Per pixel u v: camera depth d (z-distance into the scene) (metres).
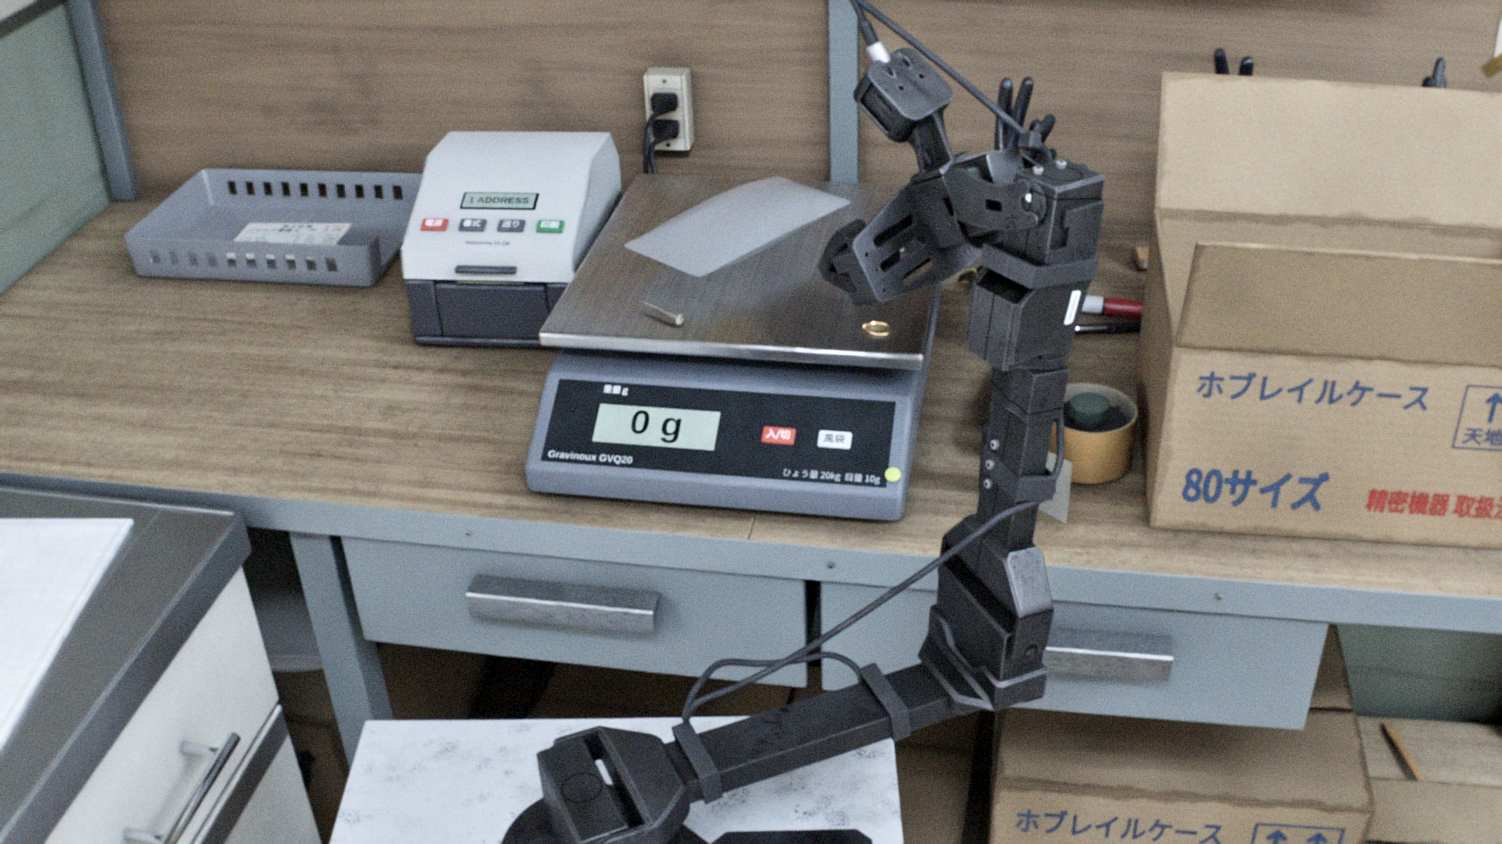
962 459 1.269
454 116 1.682
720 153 1.650
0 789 0.964
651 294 1.297
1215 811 1.452
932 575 1.167
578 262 1.401
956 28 1.528
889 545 1.172
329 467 1.287
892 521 1.198
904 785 1.725
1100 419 1.221
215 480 1.275
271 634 1.657
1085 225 0.883
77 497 1.254
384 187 1.713
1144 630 1.166
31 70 1.633
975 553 1.013
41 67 1.651
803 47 1.568
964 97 1.566
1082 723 1.537
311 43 1.664
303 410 1.368
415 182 1.703
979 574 1.012
